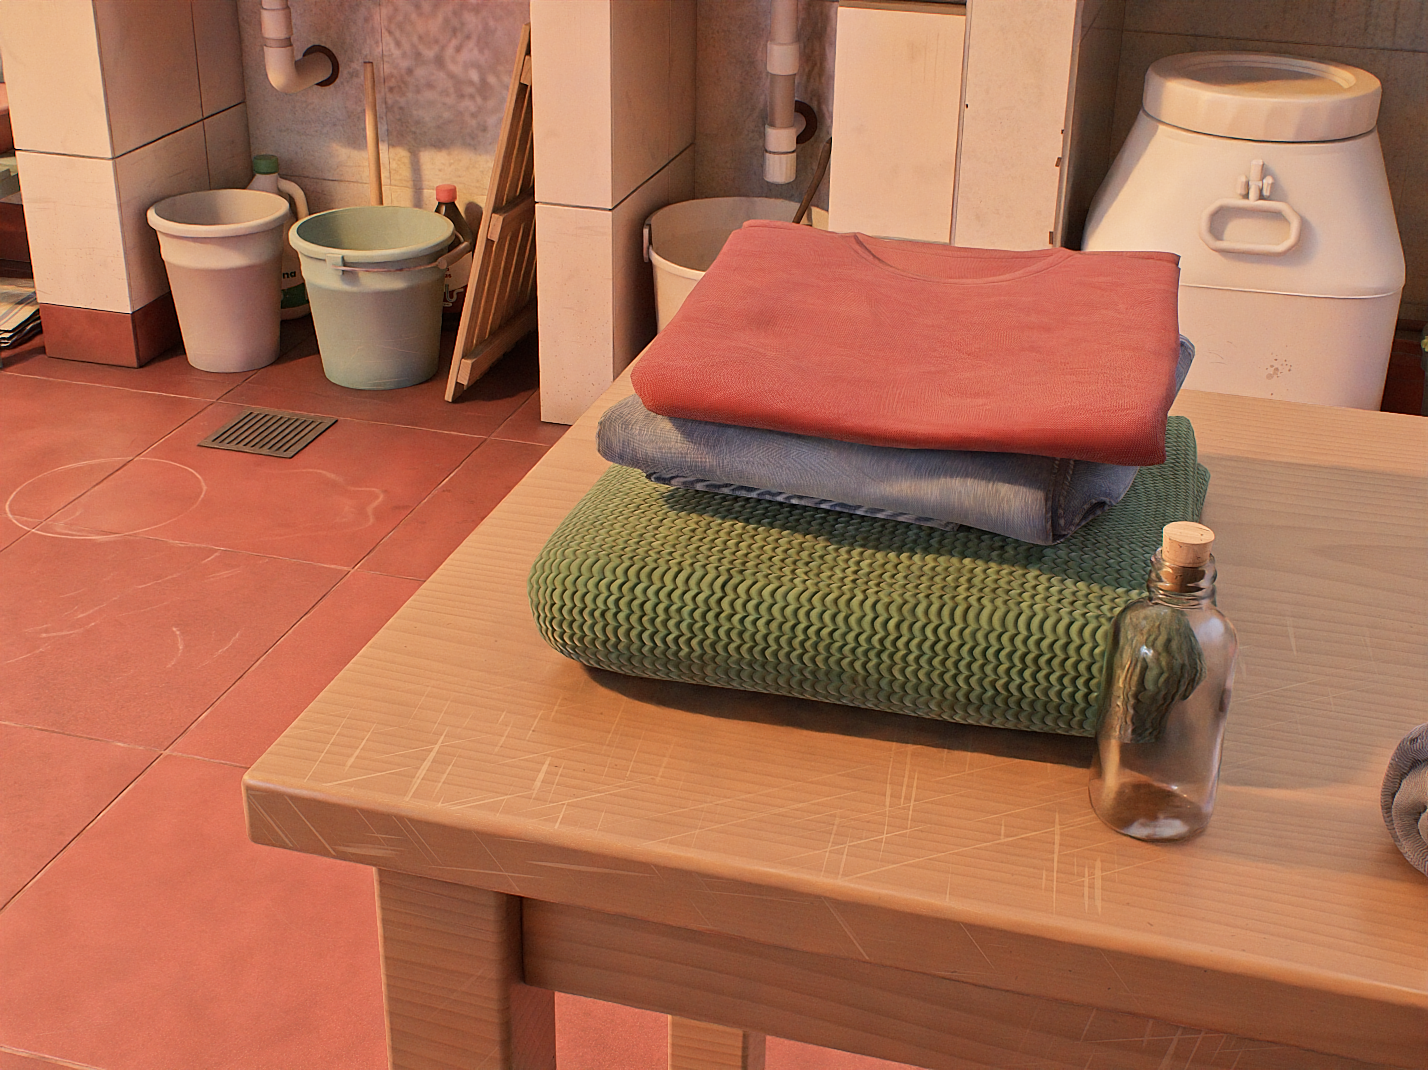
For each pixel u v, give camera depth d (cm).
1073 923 56.0
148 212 294.3
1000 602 63.6
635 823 60.2
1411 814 58.2
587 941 66.9
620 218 272.2
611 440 67.7
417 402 292.0
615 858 59.2
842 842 59.5
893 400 66.3
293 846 62.8
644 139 277.9
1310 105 210.0
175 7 298.3
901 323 73.9
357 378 295.3
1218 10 266.7
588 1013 165.9
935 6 243.8
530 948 67.8
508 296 299.3
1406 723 66.5
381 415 287.1
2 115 299.6
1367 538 79.9
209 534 249.5
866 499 65.2
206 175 314.0
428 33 308.8
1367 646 71.4
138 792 195.3
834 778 62.7
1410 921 56.4
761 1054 115.8
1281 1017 54.8
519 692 67.3
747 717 66.1
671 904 59.3
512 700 66.8
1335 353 215.4
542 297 276.7
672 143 291.5
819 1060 161.0
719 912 58.9
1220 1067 61.6
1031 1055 63.5
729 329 70.9
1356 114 213.0
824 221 284.0
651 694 67.4
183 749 202.8
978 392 66.8
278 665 219.2
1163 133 218.5
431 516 255.6
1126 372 67.3
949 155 251.0
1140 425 62.9
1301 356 216.0
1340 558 78.1
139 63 290.9
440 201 313.3
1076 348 70.7
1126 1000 56.0
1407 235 272.3
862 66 249.3
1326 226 212.1
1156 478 76.4
